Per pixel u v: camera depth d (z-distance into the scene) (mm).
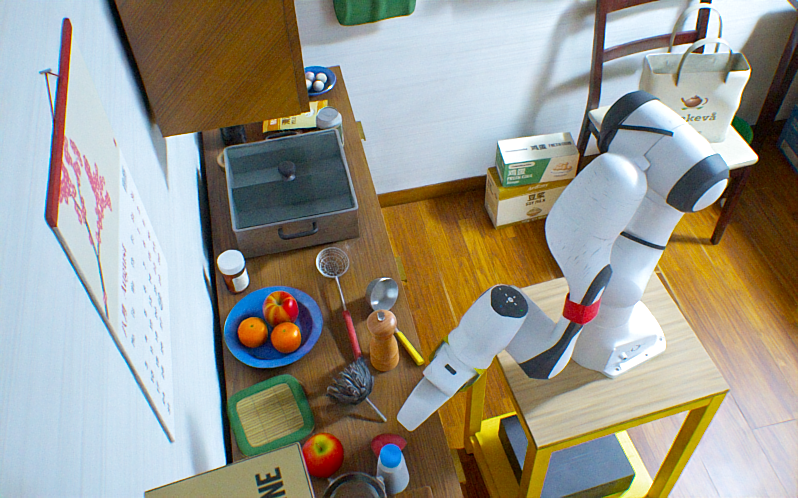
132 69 1332
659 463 2389
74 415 700
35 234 689
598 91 2715
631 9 2652
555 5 2569
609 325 1627
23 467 568
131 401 906
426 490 744
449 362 1335
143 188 1227
